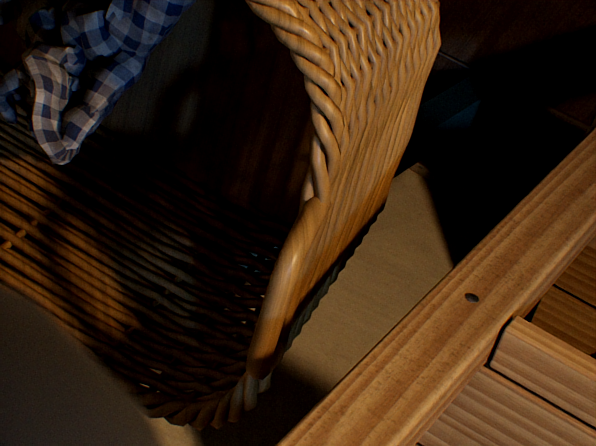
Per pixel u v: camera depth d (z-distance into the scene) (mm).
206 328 1027
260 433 1152
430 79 1516
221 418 934
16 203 1100
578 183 948
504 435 834
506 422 829
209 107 1119
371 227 1420
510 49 1453
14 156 1141
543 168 1490
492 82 1473
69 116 1005
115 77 1009
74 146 997
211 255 1091
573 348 803
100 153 1217
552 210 914
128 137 1176
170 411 960
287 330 879
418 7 949
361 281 1346
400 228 1431
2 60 1215
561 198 928
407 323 785
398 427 716
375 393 733
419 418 729
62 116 1019
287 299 806
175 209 1125
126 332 1025
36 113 998
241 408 925
